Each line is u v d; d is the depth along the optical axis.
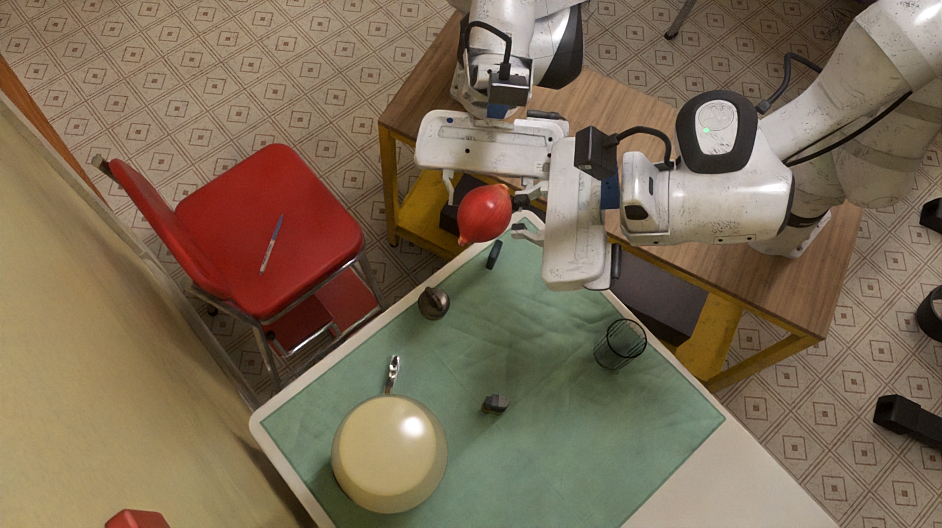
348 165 2.155
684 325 1.728
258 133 2.187
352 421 0.842
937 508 1.817
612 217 1.367
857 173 1.016
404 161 2.171
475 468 1.033
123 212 2.053
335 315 1.879
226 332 1.921
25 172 0.969
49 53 2.276
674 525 1.015
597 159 0.652
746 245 1.357
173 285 1.948
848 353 1.984
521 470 1.035
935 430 1.837
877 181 0.994
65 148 2.132
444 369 1.091
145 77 2.254
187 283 1.047
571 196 0.795
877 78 0.707
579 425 1.067
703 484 1.041
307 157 2.160
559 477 1.034
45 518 0.303
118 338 0.757
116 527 0.350
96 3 2.371
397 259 2.035
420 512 1.004
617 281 1.768
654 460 1.051
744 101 0.720
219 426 0.993
